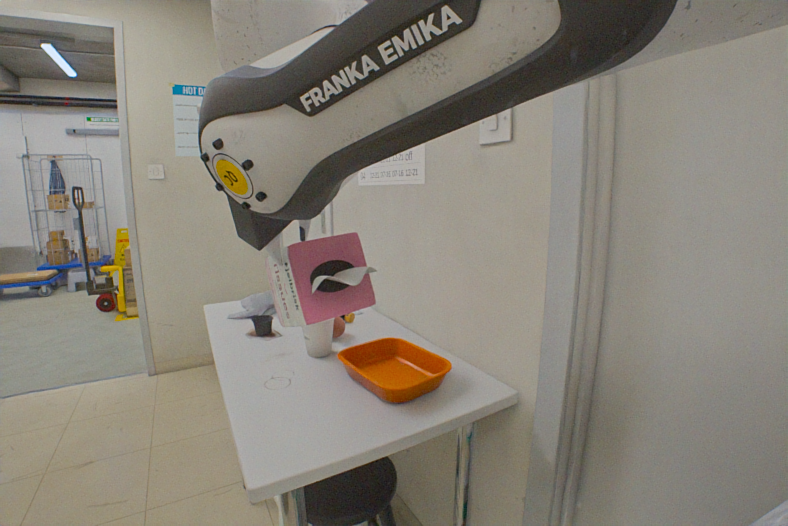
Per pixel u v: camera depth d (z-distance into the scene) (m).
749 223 0.438
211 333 1.017
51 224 5.268
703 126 0.471
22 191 4.970
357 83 0.150
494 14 0.118
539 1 0.112
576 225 0.585
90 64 4.556
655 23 0.109
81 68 4.675
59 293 4.039
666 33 0.117
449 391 0.730
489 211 0.769
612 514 0.631
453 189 0.862
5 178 4.843
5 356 2.387
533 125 0.651
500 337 0.773
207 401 1.962
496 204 0.750
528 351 0.710
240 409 0.656
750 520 0.449
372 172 1.194
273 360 0.861
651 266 0.553
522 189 0.689
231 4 0.237
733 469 0.467
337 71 0.151
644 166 0.547
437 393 0.723
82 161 5.366
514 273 0.726
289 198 0.213
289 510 0.561
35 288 4.230
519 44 0.122
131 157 2.013
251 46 0.256
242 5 0.235
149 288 2.157
